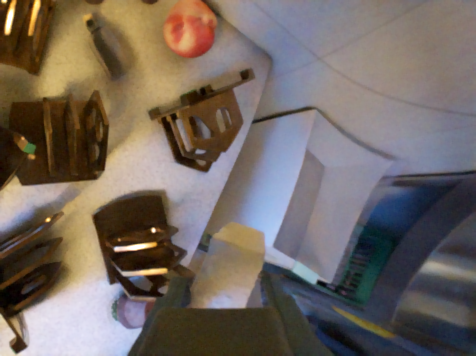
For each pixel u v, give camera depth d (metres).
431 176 0.631
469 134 0.540
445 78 0.453
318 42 0.422
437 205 0.602
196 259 1.419
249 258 0.137
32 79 0.402
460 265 0.582
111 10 0.424
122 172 0.441
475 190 0.596
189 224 0.473
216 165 0.480
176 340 0.056
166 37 0.412
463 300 0.584
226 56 0.476
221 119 0.478
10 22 0.302
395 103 0.491
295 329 0.094
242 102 0.487
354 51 0.423
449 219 0.587
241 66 0.484
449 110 0.498
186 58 0.457
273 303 0.121
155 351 0.054
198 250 1.419
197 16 0.380
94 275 0.439
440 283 0.578
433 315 0.577
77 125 0.305
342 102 0.510
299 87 0.535
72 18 0.411
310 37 0.420
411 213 0.831
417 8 0.384
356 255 0.994
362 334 1.764
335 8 0.383
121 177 0.441
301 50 0.446
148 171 0.451
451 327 0.581
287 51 0.464
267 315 0.058
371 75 0.451
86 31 0.417
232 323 0.059
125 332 0.456
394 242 0.906
